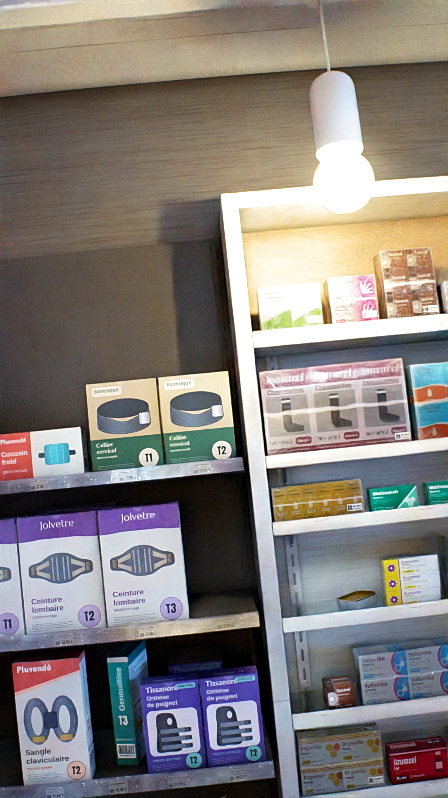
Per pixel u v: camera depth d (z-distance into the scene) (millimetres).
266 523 1511
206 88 1807
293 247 1757
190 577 1678
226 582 1679
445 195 1611
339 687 1516
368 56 1777
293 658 1675
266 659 1583
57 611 1401
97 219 1772
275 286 1747
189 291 1734
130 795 1633
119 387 1438
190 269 1739
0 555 1405
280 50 1714
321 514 1546
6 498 1683
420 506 1538
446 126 1814
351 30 1652
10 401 1703
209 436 1438
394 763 1510
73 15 1307
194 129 1797
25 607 1399
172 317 1728
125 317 1726
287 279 1750
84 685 1411
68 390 1708
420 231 1768
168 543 1413
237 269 1555
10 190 1773
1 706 1643
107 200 1776
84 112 1794
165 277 1736
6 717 1641
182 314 1729
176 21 1552
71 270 1732
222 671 1429
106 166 1784
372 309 1595
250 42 1666
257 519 1512
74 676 1385
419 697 1522
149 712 1386
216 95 1806
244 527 1714
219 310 1729
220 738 1387
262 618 1583
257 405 1532
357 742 1507
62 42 1584
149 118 1797
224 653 1665
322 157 1297
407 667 1527
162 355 1720
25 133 1786
